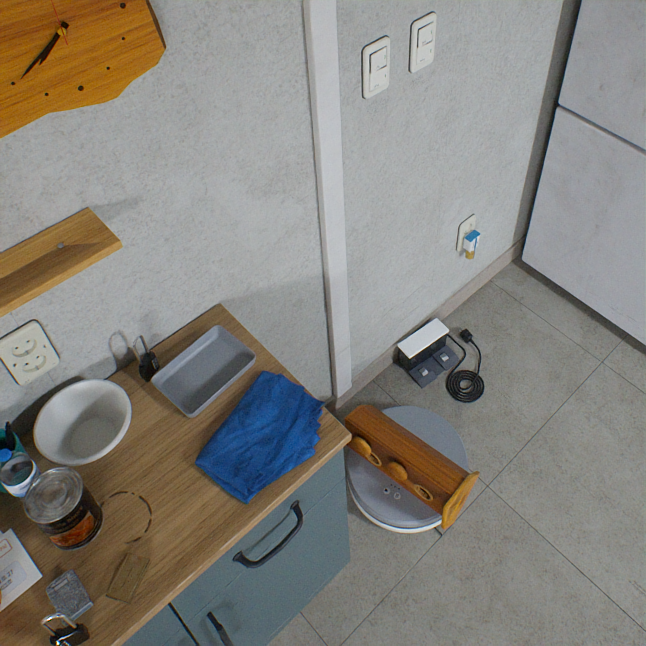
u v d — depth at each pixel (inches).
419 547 74.29
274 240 58.61
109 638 40.33
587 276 91.91
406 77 59.95
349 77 54.44
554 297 98.25
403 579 72.05
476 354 91.39
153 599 41.80
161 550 43.77
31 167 38.70
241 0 43.04
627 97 73.20
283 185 55.60
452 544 74.57
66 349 47.93
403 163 67.08
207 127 46.53
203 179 48.82
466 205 82.43
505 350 91.91
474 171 79.17
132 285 49.28
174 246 50.27
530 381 88.70
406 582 71.85
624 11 68.40
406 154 66.61
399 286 80.89
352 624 69.06
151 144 43.89
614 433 83.89
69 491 41.68
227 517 45.26
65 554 43.50
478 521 76.31
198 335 55.12
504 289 99.10
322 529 57.34
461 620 69.48
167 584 42.40
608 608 70.48
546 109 84.46
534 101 80.85
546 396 87.24
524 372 89.61
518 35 70.07
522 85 76.51
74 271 39.60
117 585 41.87
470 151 75.86
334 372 79.10
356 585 71.57
